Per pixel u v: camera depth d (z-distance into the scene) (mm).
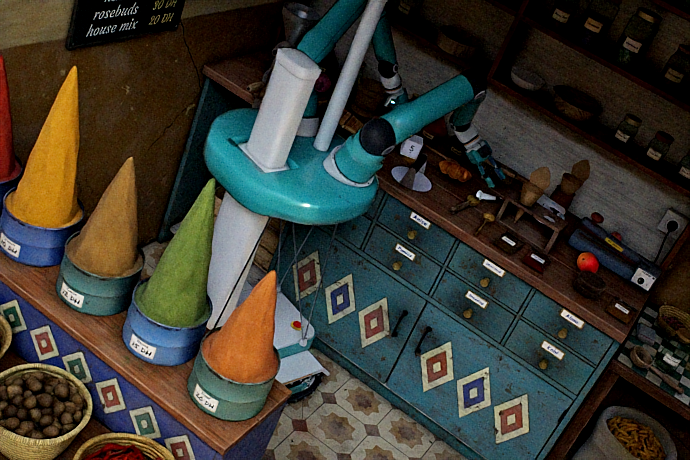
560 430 2986
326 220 2527
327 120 2678
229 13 3169
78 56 2604
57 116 2095
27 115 2557
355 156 2565
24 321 2208
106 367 2111
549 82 3215
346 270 3217
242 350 1985
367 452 3096
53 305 2153
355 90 3528
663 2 2794
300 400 3184
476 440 3164
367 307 3219
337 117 2673
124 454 1991
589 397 2965
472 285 2982
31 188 2168
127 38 2752
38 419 1993
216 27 3146
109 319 2184
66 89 2072
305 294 3341
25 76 2463
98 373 2132
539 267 2853
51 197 2173
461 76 2611
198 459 2051
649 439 3150
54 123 2100
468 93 2600
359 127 3179
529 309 2903
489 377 3059
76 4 2459
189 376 2115
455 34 3314
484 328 3007
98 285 2126
